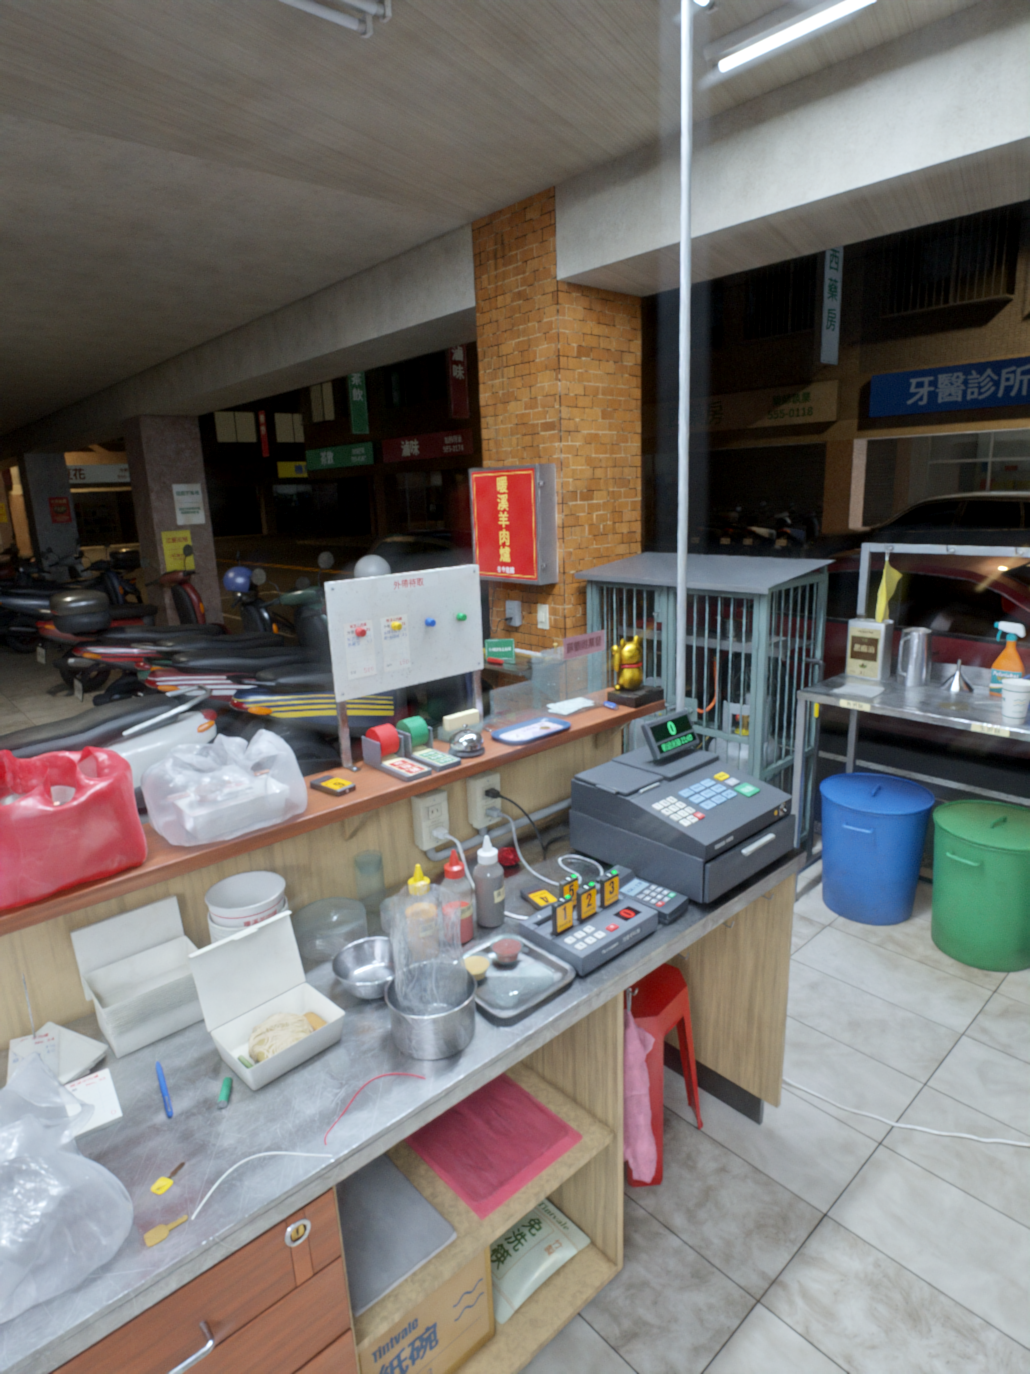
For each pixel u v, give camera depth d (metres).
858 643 3.107
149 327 5.643
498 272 3.663
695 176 2.821
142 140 2.719
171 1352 0.916
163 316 5.332
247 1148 1.056
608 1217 1.611
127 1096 1.157
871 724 5.550
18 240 3.665
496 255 3.651
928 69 2.209
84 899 1.174
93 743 3.303
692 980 2.182
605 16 2.110
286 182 3.158
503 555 3.847
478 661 1.860
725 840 1.635
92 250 3.873
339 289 4.684
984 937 2.677
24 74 2.251
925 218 2.735
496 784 1.868
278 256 4.131
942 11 2.121
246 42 2.159
